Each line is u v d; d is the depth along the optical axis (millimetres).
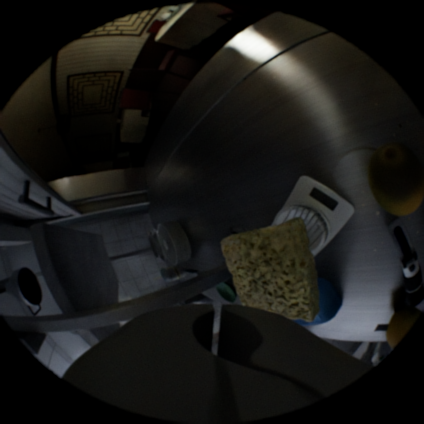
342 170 124
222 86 216
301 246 67
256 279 95
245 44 112
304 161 163
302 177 161
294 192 176
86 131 2802
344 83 60
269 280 86
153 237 684
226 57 165
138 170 778
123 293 1465
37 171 1348
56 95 894
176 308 65
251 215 265
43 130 1167
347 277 131
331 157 131
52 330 53
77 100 1498
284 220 187
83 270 231
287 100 142
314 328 165
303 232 73
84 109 1937
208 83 241
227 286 374
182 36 448
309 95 112
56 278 109
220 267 253
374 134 70
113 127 3276
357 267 119
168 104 1992
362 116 71
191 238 486
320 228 137
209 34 431
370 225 104
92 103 1902
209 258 423
